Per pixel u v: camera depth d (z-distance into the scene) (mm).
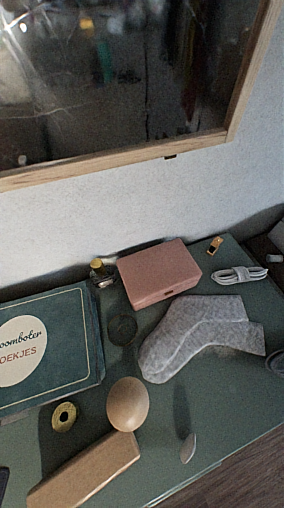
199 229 502
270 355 364
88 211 313
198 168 325
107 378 354
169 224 431
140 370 361
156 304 433
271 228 695
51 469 289
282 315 416
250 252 650
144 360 356
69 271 438
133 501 271
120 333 398
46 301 357
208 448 301
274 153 365
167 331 387
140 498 273
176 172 314
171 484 280
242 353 375
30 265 371
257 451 856
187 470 288
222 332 389
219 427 315
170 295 431
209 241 533
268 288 452
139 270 404
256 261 636
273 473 818
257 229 653
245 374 356
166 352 362
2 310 349
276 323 407
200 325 398
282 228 590
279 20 198
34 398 276
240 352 377
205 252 512
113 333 398
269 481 806
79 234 350
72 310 347
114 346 384
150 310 425
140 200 336
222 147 307
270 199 510
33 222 291
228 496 783
